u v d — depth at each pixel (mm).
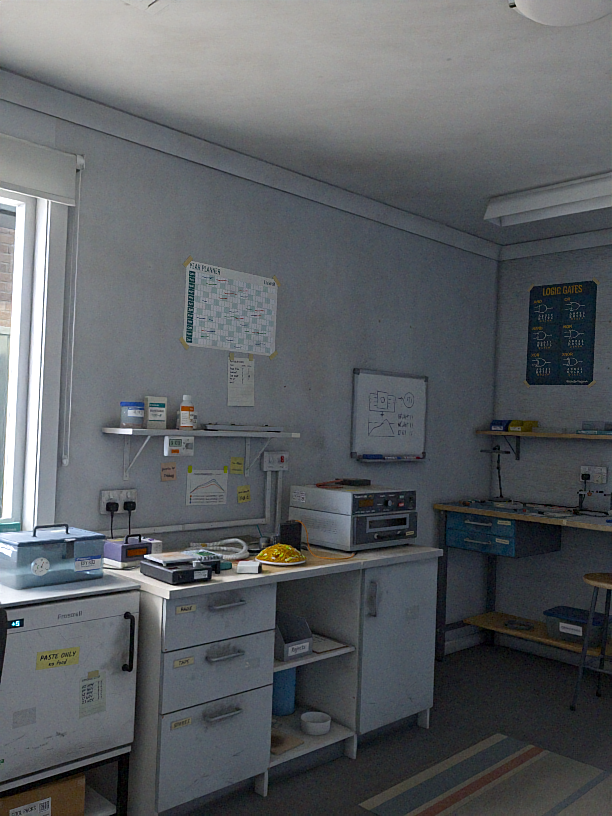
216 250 3200
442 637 4218
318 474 3638
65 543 2328
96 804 2387
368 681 2973
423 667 3219
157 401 2903
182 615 2358
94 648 2257
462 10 2050
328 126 2881
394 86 2522
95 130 2806
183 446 2830
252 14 2109
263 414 3392
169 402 3044
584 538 4249
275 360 3438
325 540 3155
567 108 2643
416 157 3176
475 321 4553
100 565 2418
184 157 3072
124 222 2894
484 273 4616
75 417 2763
